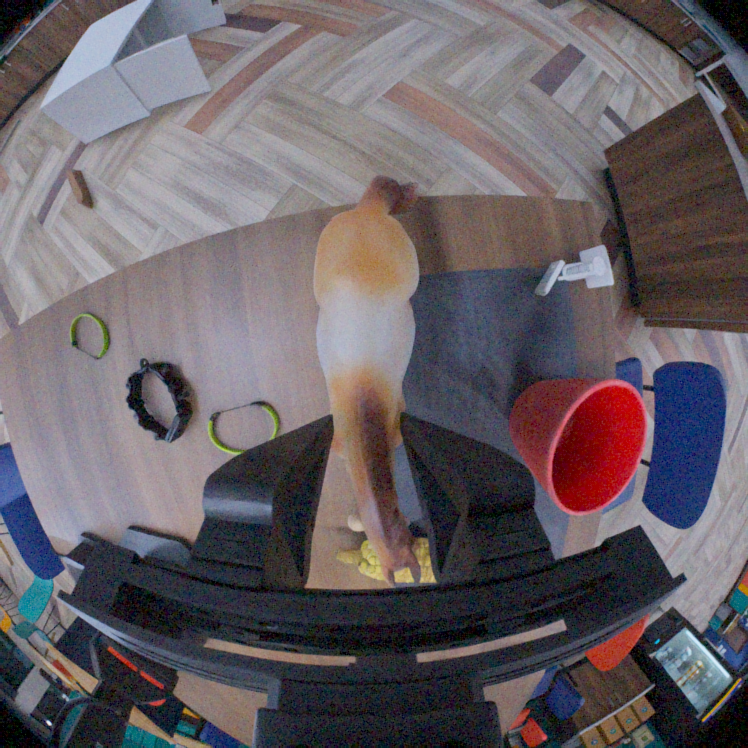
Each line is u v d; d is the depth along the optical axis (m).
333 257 0.130
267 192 1.079
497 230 0.249
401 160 1.079
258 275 0.247
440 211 0.245
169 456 0.266
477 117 1.051
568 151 1.077
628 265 1.146
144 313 0.246
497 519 0.066
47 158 0.908
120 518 0.275
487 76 1.010
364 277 0.126
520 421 0.238
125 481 0.269
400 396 0.152
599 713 0.874
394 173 1.087
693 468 0.408
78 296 0.238
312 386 0.262
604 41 0.895
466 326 0.259
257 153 1.049
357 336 0.135
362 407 0.133
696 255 0.675
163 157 1.018
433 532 0.095
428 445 0.099
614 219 1.130
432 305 0.255
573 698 0.560
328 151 1.063
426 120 1.052
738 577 2.219
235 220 1.089
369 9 0.909
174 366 0.254
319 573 0.289
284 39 0.936
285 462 0.084
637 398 0.173
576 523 0.296
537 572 0.054
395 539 0.116
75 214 1.015
